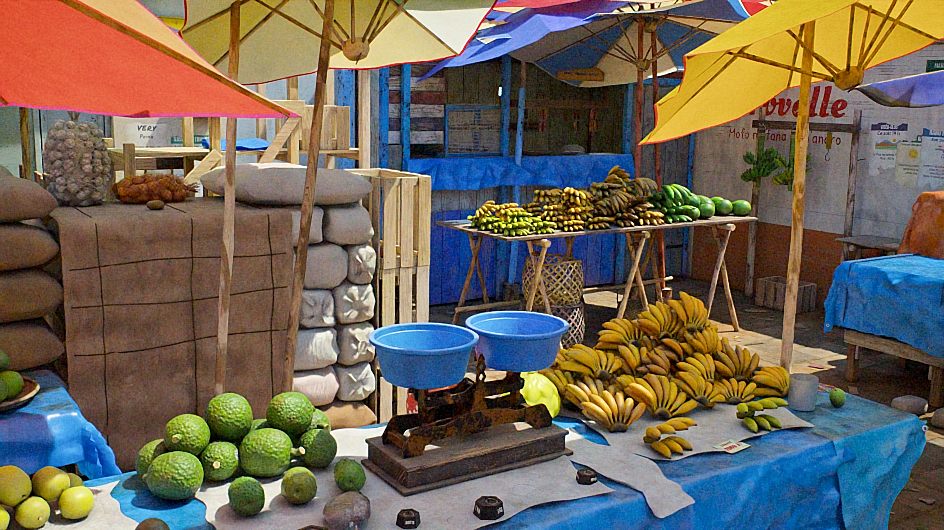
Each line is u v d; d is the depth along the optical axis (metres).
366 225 4.584
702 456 2.868
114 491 2.530
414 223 4.977
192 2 3.446
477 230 6.287
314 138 4.074
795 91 8.327
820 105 8.121
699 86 4.210
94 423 3.996
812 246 8.303
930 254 6.412
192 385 4.217
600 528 2.484
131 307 3.999
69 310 3.868
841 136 7.971
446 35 4.645
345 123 5.354
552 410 3.120
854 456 3.047
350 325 4.684
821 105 8.110
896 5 4.110
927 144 7.327
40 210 3.785
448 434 2.661
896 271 5.764
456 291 8.137
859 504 3.038
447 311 7.848
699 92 4.411
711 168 9.229
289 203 4.418
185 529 2.319
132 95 2.538
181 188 4.546
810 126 7.969
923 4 4.072
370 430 3.021
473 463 2.663
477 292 8.264
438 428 2.638
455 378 2.578
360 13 4.380
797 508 2.961
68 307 3.867
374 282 4.774
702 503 2.699
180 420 2.535
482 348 2.749
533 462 2.765
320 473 2.673
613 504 2.524
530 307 6.192
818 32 4.238
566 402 3.226
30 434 2.549
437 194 7.902
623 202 6.627
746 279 8.745
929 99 4.528
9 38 2.441
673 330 3.506
